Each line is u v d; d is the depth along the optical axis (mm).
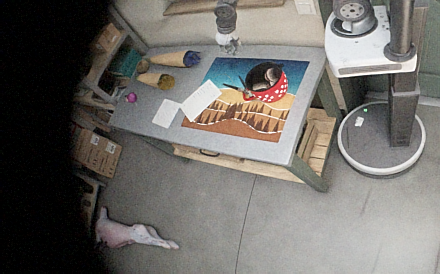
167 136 1052
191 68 1210
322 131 1775
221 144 1054
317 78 1198
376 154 1710
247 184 1825
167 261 1512
